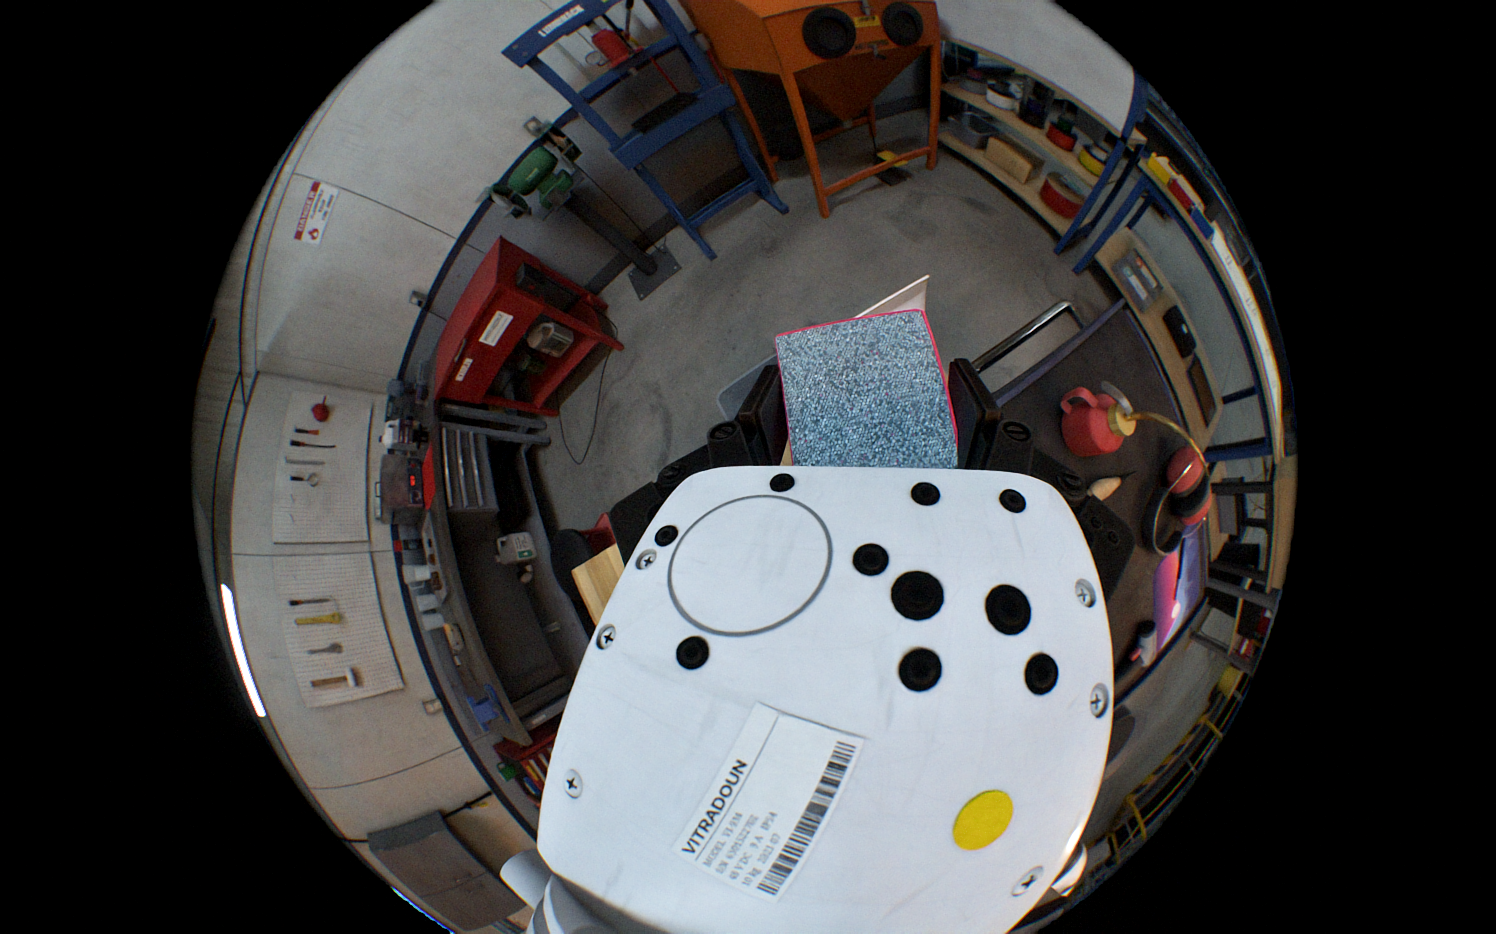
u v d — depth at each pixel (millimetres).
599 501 1696
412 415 1270
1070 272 788
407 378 1288
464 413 1322
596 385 1771
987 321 1004
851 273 1244
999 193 912
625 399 1666
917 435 100
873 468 61
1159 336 433
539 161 680
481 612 1360
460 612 850
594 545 1581
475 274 1018
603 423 1720
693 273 1567
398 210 482
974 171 957
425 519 998
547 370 1711
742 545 53
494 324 1006
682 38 385
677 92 708
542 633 1676
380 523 958
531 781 706
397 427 1069
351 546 714
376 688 467
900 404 103
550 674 1522
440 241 814
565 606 1525
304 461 486
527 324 1131
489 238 1018
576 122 723
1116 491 228
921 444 99
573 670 1508
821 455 113
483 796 547
